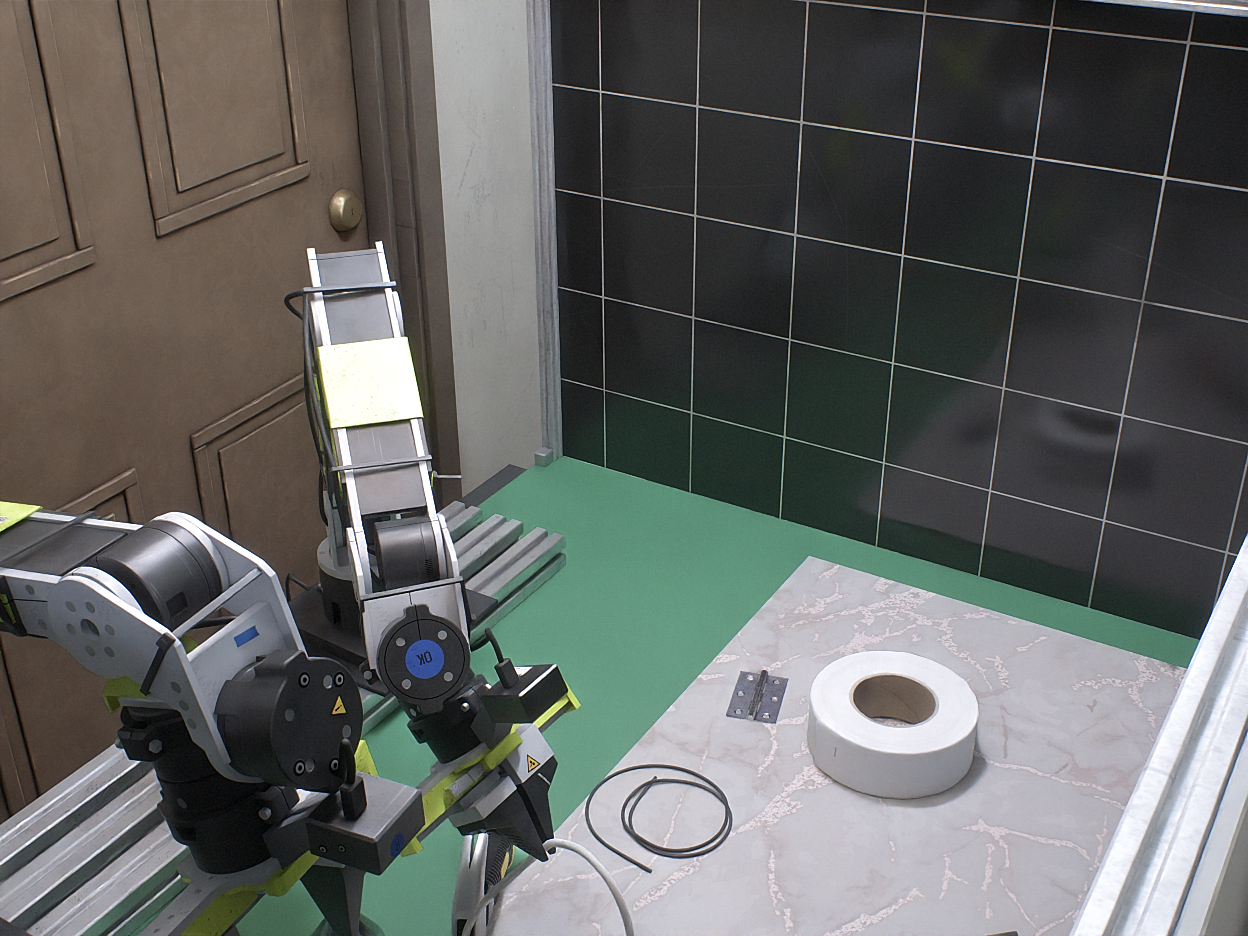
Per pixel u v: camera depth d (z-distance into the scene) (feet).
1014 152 4.724
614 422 6.074
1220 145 4.389
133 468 6.206
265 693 2.239
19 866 4.079
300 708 2.262
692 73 5.211
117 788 4.304
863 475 5.542
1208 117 4.374
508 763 3.509
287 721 2.238
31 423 5.698
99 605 2.238
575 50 5.424
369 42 6.715
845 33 4.854
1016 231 4.831
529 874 4.111
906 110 4.855
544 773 3.565
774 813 4.325
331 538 4.616
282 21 6.342
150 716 2.348
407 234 7.153
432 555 3.457
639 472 6.116
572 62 5.452
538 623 5.202
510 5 7.389
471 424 7.998
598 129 5.516
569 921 3.957
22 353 5.582
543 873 4.114
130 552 2.305
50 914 3.823
